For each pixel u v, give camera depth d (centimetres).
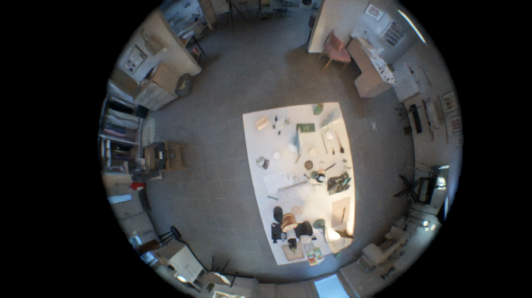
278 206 79.1
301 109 91.4
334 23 104.4
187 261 77.4
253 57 184.2
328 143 88.4
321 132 89.4
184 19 135.5
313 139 88.5
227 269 118.9
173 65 116.2
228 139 161.8
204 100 169.2
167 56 88.1
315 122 90.4
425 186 103.4
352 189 83.8
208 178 152.4
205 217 141.6
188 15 134.3
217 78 175.9
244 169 156.9
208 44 192.5
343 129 90.6
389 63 170.4
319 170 85.4
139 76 68.5
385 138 171.9
